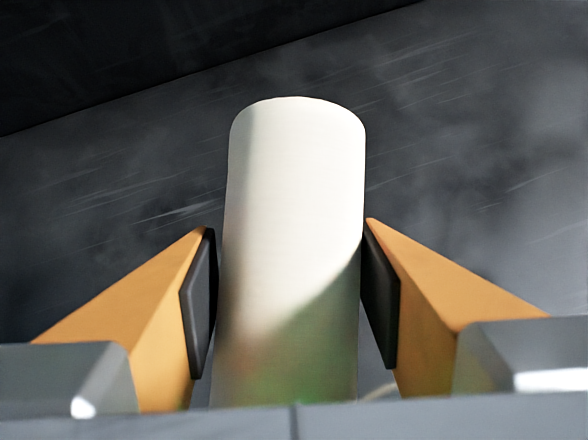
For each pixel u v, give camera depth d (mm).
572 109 232
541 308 198
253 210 88
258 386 80
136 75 260
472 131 234
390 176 230
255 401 80
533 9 258
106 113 266
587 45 245
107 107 268
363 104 247
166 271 76
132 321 59
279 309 82
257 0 237
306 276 84
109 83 259
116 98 272
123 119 263
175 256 83
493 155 228
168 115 260
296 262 84
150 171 248
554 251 207
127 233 236
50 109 263
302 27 264
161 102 264
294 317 82
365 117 244
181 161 248
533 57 246
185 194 240
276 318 82
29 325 223
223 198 236
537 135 229
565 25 251
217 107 258
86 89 258
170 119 259
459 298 62
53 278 231
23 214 247
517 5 260
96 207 244
